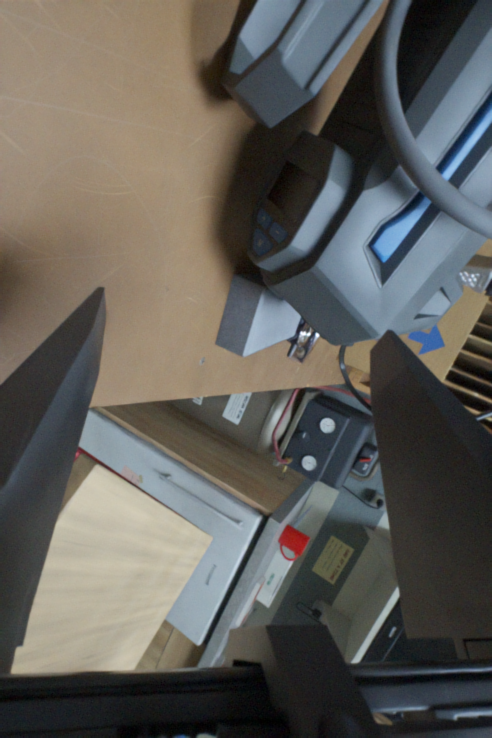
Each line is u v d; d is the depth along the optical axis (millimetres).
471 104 146
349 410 1409
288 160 190
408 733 52
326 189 163
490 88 144
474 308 655
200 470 1374
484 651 81
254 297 249
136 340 197
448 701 66
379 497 1623
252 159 212
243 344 263
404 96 152
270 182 200
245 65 161
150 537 362
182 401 1579
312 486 1725
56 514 92
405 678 68
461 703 67
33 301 137
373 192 163
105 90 125
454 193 146
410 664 68
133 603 406
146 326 199
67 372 76
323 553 1781
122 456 1461
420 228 174
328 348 645
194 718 58
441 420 91
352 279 185
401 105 153
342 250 176
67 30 108
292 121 230
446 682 68
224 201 208
